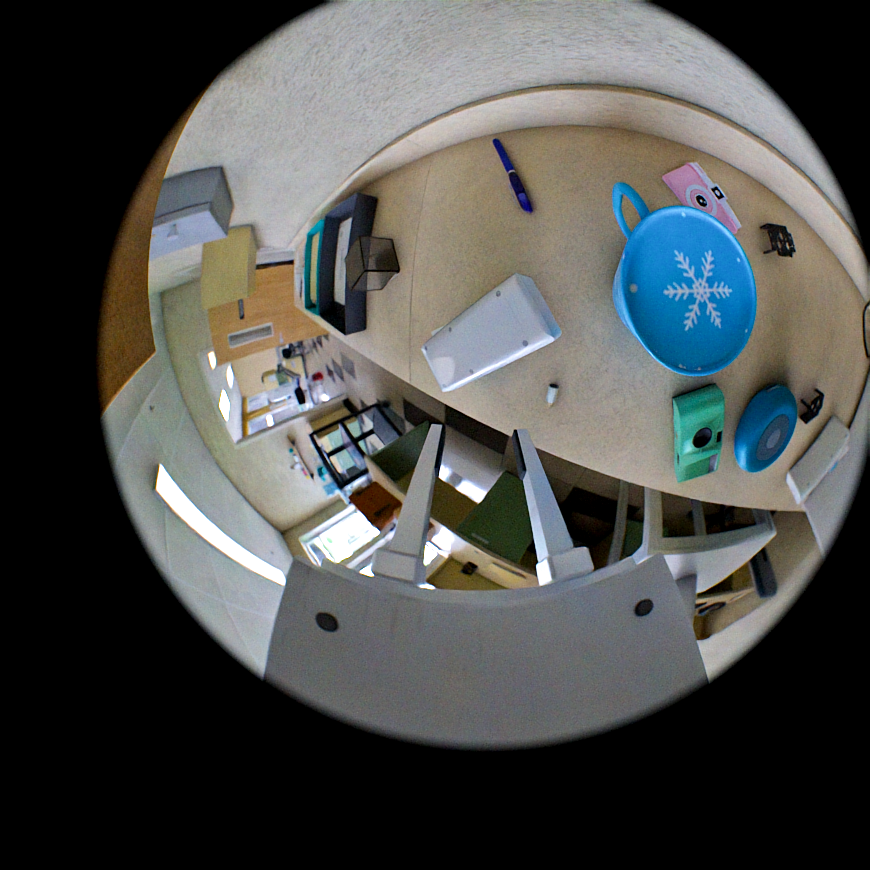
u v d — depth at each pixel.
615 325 0.196
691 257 0.065
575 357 0.229
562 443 0.264
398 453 1.661
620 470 0.225
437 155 0.239
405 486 1.682
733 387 0.121
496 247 0.243
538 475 0.087
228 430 1.165
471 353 0.212
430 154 0.245
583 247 0.191
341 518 2.971
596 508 1.215
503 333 0.187
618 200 0.109
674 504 0.848
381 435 2.291
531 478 0.085
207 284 0.209
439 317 0.321
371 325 0.443
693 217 0.055
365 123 0.129
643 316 0.090
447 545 1.092
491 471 1.678
